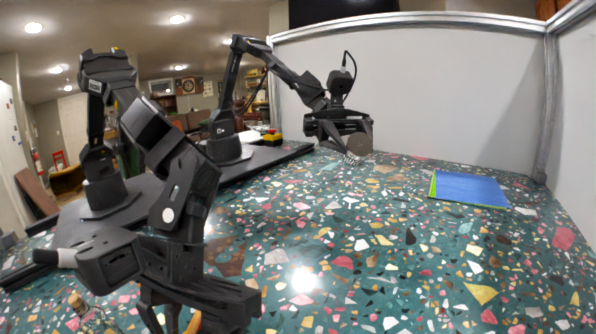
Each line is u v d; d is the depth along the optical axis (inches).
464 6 63.98
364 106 35.45
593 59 8.25
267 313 9.32
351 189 22.97
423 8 51.47
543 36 15.97
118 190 16.29
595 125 9.36
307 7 59.23
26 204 29.39
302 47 37.92
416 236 14.81
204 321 5.22
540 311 6.19
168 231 6.45
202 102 280.30
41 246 9.24
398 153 34.76
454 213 17.08
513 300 7.62
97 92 8.00
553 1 27.12
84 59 7.40
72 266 2.38
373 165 29.74
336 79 16.43
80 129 141.06
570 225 11.49
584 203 10.47
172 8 58.05
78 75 7.92
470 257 11.77
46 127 104.09
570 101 13.60
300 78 21.20
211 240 14.94
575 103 12.59
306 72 21.00
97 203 14.13
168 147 6.70
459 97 26.71
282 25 79.78
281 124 46.50
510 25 17.65
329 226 16.85
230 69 24.29
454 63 25.44
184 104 256.64
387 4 45.12
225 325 5.44
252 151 32.02
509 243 12.03
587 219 9.58
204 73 267.97
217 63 209.41
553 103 17.47
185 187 6.44
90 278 2.52
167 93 230.86
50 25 25.81
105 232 3.84
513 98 21.99
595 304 4.48
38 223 10.77
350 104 36.70
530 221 13.77
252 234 15.92
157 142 7.31
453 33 23.84
